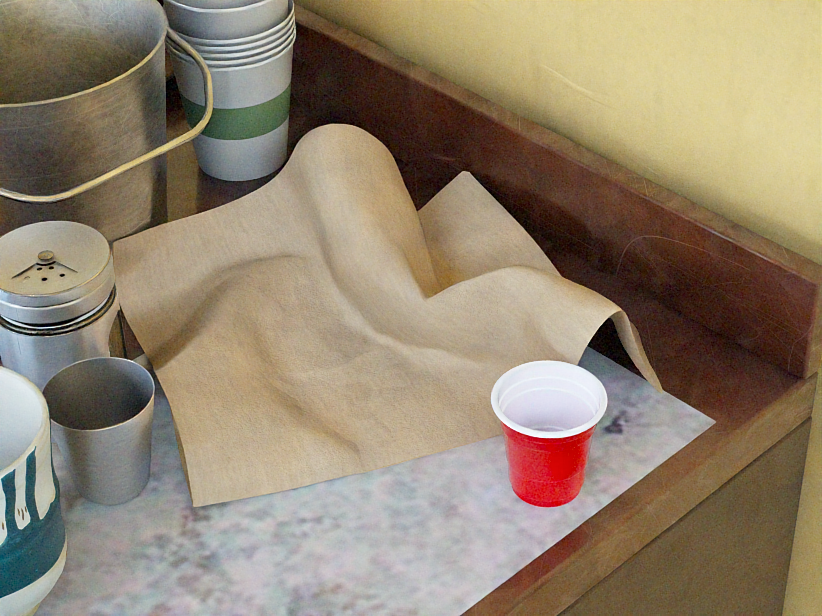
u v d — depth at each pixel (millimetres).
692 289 875
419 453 809
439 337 840
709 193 885
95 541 771
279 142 996
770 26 806
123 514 784
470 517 777
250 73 948
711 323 876
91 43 943
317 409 833
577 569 763
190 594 745
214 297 887
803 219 845
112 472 767
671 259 877
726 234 842
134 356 875
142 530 776
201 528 776
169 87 1085
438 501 786
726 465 824
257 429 802
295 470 795
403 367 857
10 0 929
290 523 777
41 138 834
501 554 759
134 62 933
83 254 791
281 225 932
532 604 748
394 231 865
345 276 868
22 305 771
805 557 957
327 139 899
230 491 786
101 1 926
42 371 794
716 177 876
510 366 840
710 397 839
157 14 891
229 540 770
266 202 938
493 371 845
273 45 946
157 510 786
